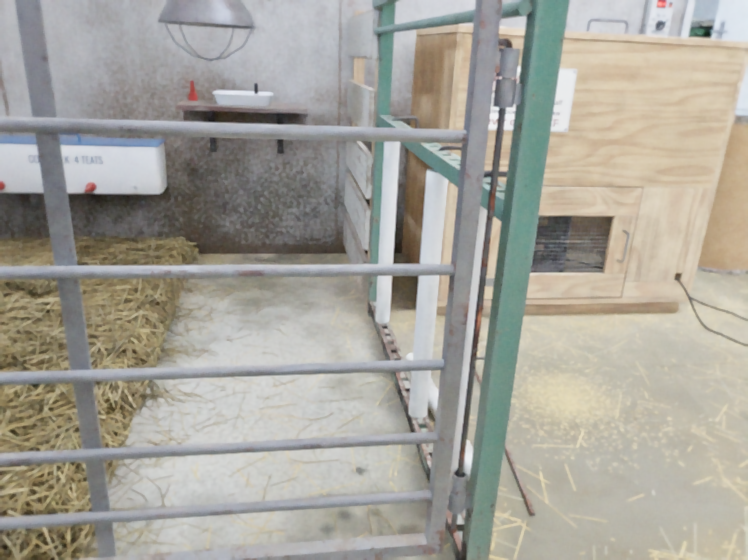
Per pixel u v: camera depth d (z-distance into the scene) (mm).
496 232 1922
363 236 1955
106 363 1436
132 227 2440
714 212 2529
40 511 998
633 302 2095
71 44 2175
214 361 1678
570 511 1184
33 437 1203
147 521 1108
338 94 2373
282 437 1365
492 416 866
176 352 1716
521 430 1434
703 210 2005
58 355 1480
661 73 1817
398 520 1140
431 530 930
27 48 636
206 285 2196
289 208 2507
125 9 2161
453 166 1006
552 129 1826
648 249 2028
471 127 714
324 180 2487
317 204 2518
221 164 2403
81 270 714
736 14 3419
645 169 1922
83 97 2243
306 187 2486
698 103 1868
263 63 2292
